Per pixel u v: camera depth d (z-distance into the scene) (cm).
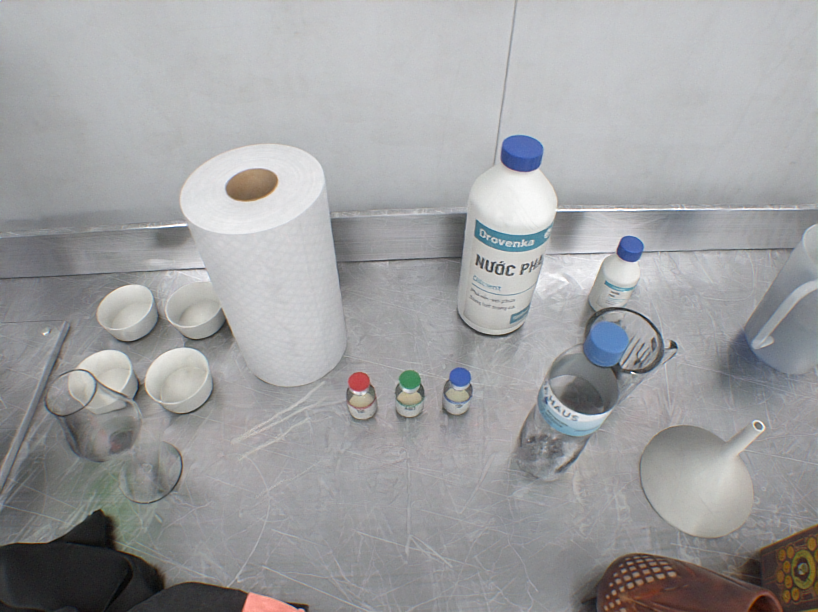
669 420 53.9
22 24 49.4
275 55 54.8
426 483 49.9
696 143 66.3
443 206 73.3
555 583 43.5
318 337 52.5
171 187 67.5
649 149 67.0
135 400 55.3
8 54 51.6
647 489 48.3
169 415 54.2
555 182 70.8
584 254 70.3
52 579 38.8
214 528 46.6
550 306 64.3
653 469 48.7
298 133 62.8
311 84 57.8
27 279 67.2
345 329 59.5
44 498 47.7
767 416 53.9
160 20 50.5
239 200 41.7
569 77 58.6
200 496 48.6
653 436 52.7
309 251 44.1
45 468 49.8
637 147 66.7
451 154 66.5
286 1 50.3
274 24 52.1
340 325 56.1
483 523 47.2
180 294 62.1
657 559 38.4
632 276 58.2
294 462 51.1
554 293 65.7
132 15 49.8
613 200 73.8
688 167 69.5
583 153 67.2
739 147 67.0
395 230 65.2
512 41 55.1
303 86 58.0
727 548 44.9
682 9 52.3
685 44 55.5
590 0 51.6
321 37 53.6
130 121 59.3
